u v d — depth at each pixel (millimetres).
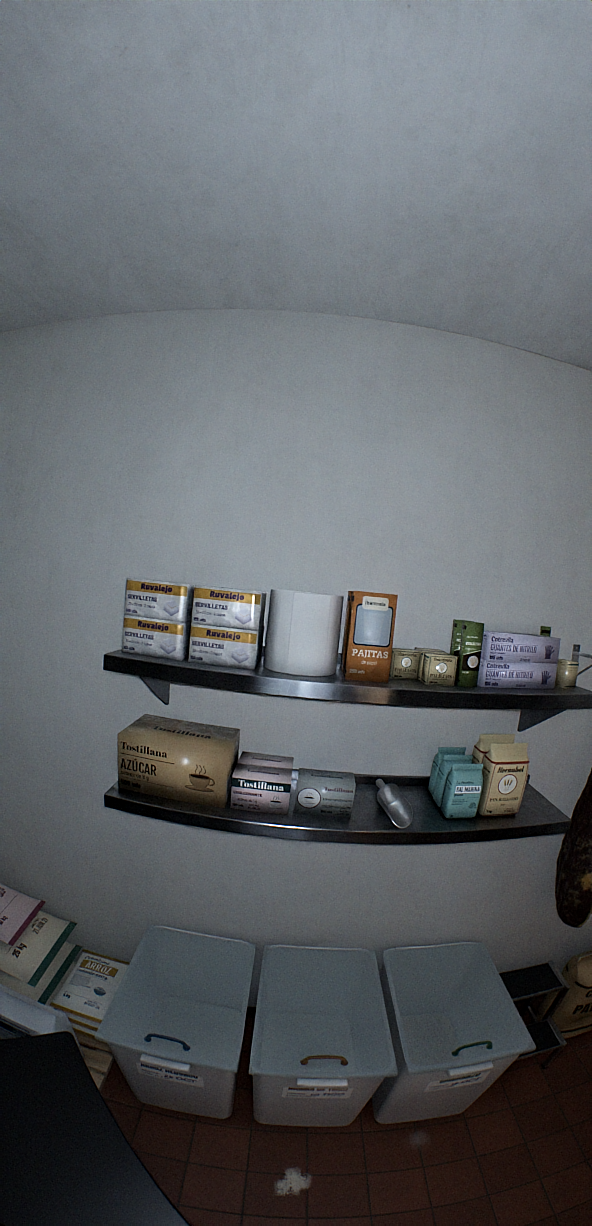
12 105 328
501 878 1210
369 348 1257
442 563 1239
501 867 1211
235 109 479
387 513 1242
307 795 990
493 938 1201
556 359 1257
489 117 426
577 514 1244
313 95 444
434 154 562
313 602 986
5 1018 604
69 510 1242
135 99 416
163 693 1162
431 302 1117
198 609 993
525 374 1257
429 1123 590
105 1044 809
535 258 808
